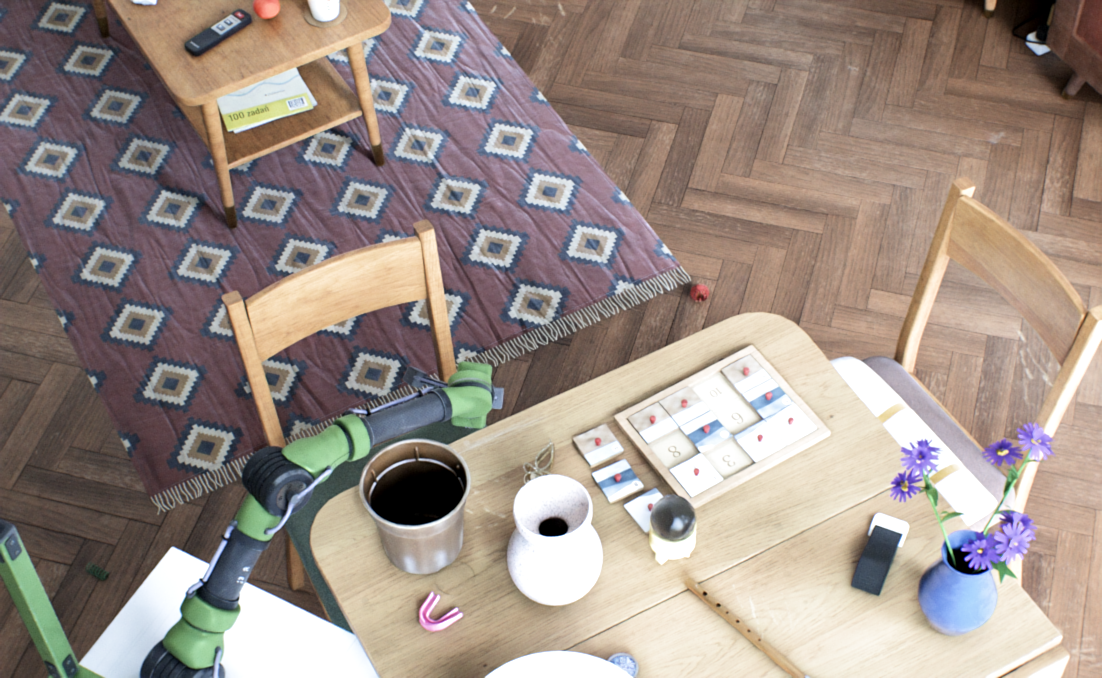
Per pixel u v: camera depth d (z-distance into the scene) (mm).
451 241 4141
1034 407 3810
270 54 3865
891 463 2811
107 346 3958
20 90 4500
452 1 4689
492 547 2726
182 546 3626
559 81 4491
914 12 4634
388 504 2719
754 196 4223
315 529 2754
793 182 4250
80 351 3955
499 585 2683
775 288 4038
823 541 2721
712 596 2648
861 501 2768
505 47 4577
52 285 4081
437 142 4352
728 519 2750
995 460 2418
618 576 2689
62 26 4654
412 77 4503
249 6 3969
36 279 4098
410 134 4371
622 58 4543
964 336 3938
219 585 2368
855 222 4164
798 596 2660
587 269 4078
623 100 4443
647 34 4599
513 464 2825
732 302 4014
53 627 2471
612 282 4053
